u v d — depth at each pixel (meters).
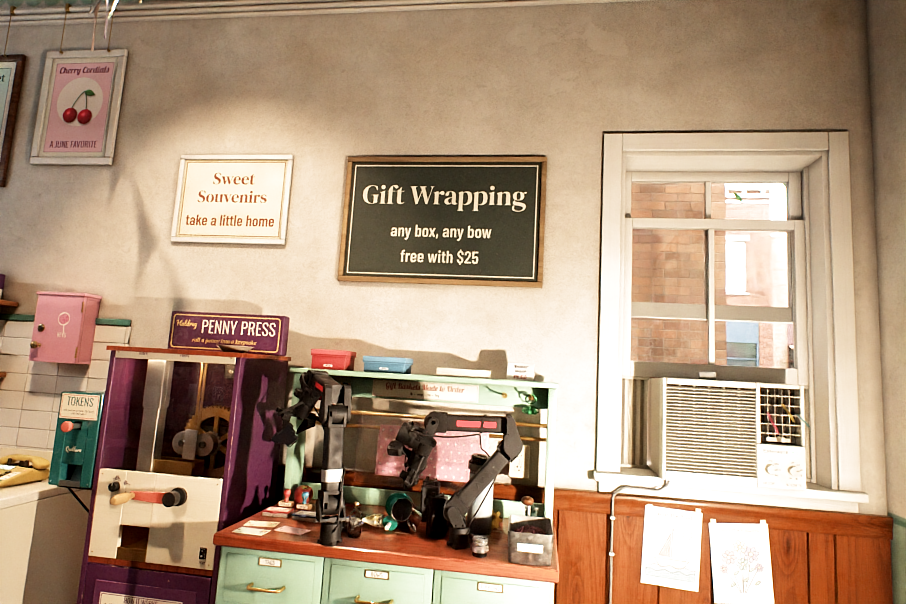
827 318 2.101
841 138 2.168
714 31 2.318
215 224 2.518
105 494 1.932
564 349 2.228
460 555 1.619
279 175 2.506
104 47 2.746
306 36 2.592
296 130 2.533
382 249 2.388
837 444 2.027
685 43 2.329
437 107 2.449
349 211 2.433
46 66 2.753
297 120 2.539
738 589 1.992
